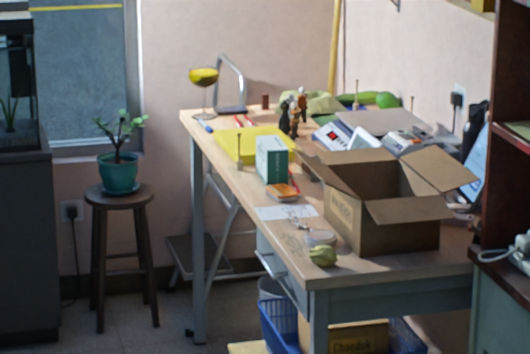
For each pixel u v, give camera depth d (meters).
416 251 2.852
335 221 2.975
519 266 2.624
